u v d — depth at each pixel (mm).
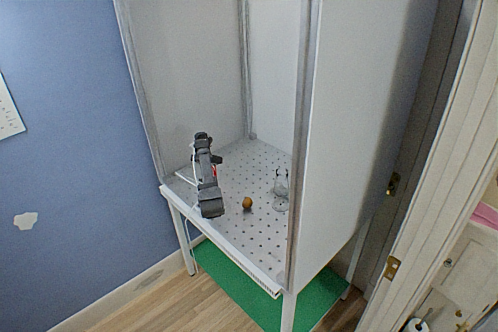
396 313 1093
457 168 695
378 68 723
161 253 1938
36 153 1161
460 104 641
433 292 1418
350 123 737
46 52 1034
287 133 1645
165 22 1227
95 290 1681
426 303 1481
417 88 1123
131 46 1141
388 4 628
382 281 1084
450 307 1367
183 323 1786
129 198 1583
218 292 1959
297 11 1256
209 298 1924
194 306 1879
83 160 1319
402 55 804
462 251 1063
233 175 1569
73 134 1239
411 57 863
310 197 752
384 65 742
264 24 1425
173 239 1959
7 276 1266
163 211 1792
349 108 698
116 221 1587
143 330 1747
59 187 1290
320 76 553
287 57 1411
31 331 1472
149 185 1638
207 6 1333
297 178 724
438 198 767
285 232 1240
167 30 1250
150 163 1580
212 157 1309
